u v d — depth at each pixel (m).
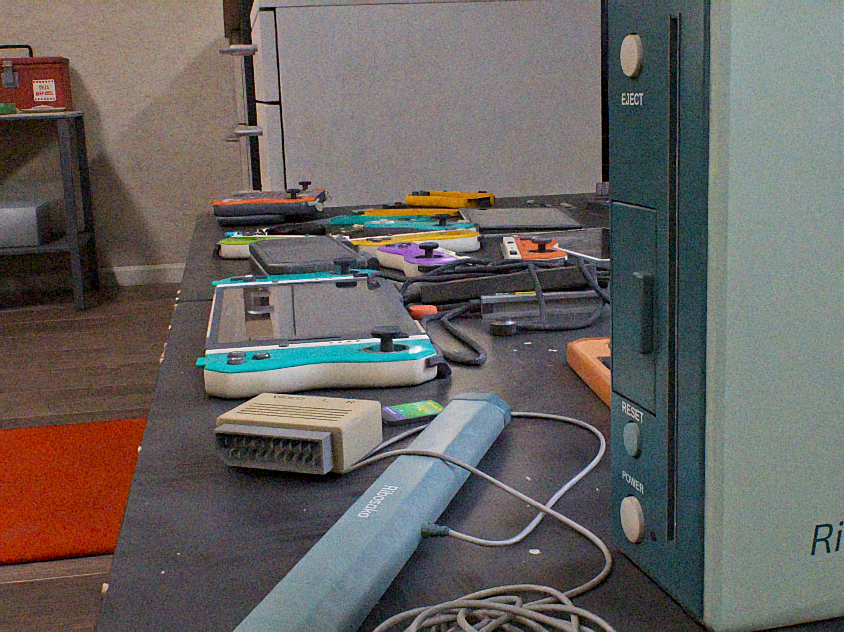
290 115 1.344
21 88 3.219
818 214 0.251
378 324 0.572
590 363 0.486
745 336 0.252
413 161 1.379
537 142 1.400
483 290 0.661
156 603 0.297
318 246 0.817
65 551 1.459
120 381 2.366
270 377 0.491
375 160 1.371
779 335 0.254
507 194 1.406
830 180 0.250
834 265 0.255
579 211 1.149
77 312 3.153
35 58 3.209
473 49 1.365
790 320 0.254
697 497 0.262
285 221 1.163
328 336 0.542
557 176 1.412
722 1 0.237
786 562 0.266
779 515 0.263
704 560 0.264
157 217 3.557
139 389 2.295
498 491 0.369
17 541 1.504
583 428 0.432
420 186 1.386
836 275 0.255
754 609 0.266
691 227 0.254
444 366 0.513
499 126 1.388
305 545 0.331
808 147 0.248
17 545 1.485
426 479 0.346
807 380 0.258
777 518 0.263
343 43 1.339
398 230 0.973
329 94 1.347
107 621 0.288
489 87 1.377
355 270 0.736
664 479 0.278
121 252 3.559
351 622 0.267
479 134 1.386
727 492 0.258
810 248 0.252
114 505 1.629
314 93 1.344
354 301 0.636
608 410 0.455
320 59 1.338
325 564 0.285
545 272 0.651
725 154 0.243
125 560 0.326
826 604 0.271
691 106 0.249
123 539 0.341
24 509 1.627
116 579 0.313
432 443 0.378
